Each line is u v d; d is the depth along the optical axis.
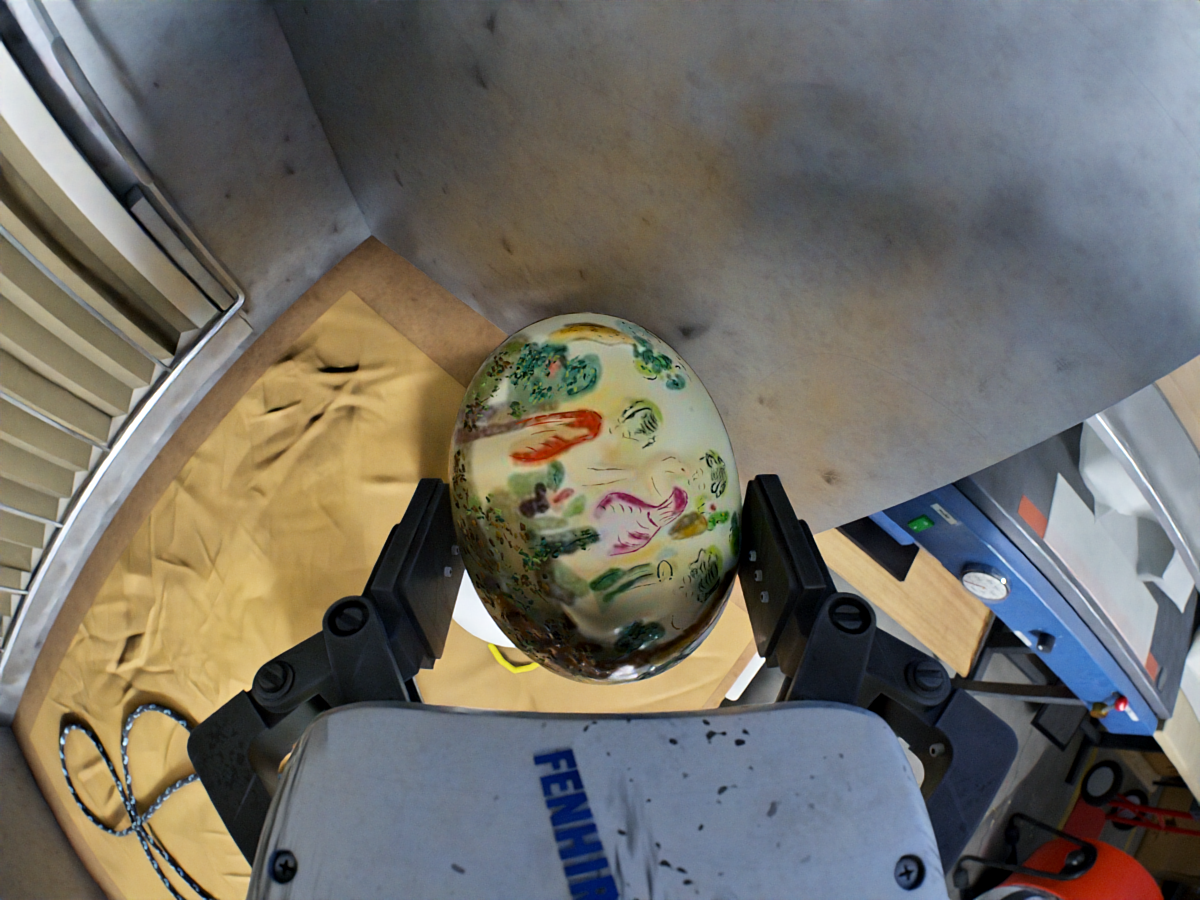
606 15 0.106
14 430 0.164
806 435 0.210
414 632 0.096
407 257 0.396
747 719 0.060
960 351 0.118
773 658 0.100
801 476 0.240
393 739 0.057
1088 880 0.390
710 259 0.168
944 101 0.070
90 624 0.261
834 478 0.219
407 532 0.101
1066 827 0.810
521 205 0.219
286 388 0.354
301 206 0.324
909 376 0.140
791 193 0.122
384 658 0.076
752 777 0.051
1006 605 0.484
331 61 0.205
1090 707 0.443
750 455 0.262
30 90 0.074
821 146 0.103
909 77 0.072
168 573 0.290
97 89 0.121
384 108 0.218
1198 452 0.233
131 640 0.264
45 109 0.090
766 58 0.092
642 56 0.113
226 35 0.170
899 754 0.051
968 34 0.054
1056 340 0.088
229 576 0.296
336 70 0.210
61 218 0.145
